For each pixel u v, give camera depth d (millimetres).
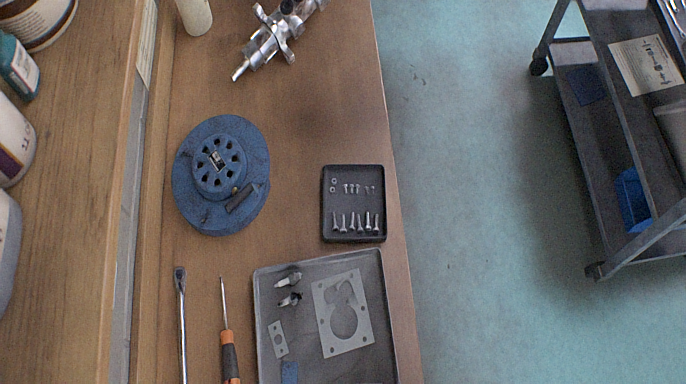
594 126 1953
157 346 920
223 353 889
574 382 1731
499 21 2380
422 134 2136
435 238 1956
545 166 2070
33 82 425
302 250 989
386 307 937
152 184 975
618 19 1761
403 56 2297
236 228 994
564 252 1923
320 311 937
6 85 440
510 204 2006
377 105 1115
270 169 1059
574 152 2095
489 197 2019
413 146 2114
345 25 1206
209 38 1201
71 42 457
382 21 2381
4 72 392
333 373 896
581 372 1743
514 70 2264
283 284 949
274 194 1036
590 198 2010
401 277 965
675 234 1767
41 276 366
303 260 955
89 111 425
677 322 1800
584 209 1992
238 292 959
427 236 1960
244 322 936
